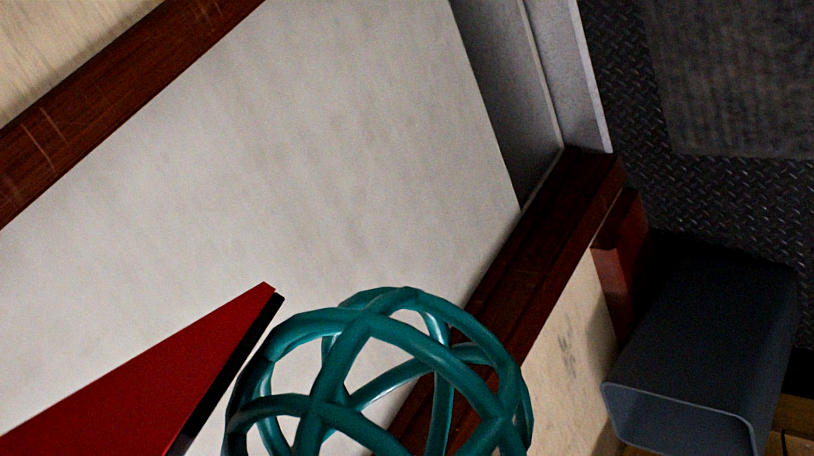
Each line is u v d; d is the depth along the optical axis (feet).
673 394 5.166
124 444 0.270
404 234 4.541
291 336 0.380
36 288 2.890
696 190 5.644
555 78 5.595
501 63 5.147
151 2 2.731
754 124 5.020
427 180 4.660
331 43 3.921
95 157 3.013
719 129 5.177
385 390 0.457
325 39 3.886
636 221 5.937
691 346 5.405
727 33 4.703
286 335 0.382
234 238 3.571
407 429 4.569
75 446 0.259
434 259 4.800
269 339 0.389
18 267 2.831
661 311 5.716
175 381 0.309
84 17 2.552
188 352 0.326
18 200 2.406
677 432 5.700
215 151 3.439
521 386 0.389
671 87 5.148
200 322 0.347
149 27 2.671
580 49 5.325
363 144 4.183
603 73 5.376
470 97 4.918
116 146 3.075
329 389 0.333
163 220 3.272
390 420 4.622
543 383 5.315
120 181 3.103
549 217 5.520
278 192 3.748
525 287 5.102
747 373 5.112
